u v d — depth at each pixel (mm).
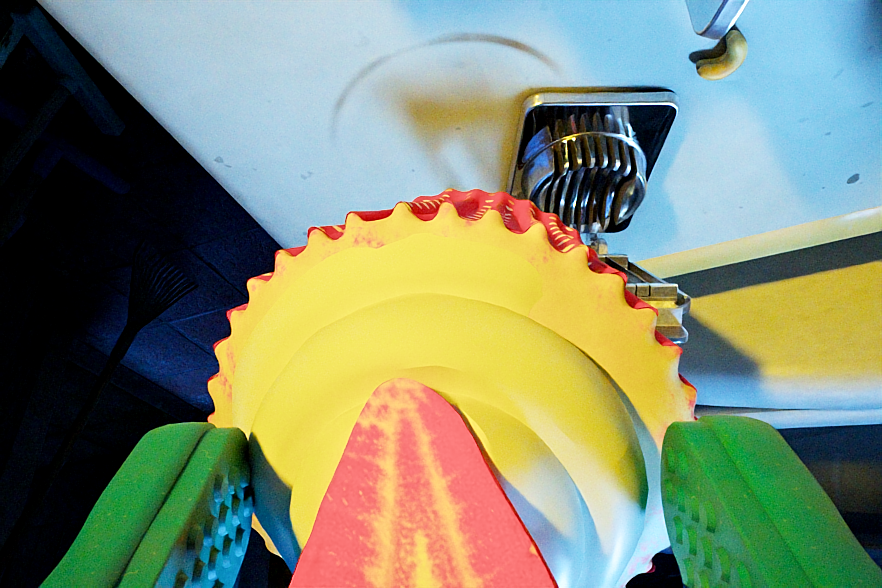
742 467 79
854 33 384
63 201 1819
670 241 521
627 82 402
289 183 460
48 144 1602
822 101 420
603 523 89
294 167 448
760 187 477
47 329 2132
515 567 75
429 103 409
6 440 1961
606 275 95
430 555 76
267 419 91
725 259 539
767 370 588
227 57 381
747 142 443
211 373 2618
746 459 80
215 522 80
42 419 2141
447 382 85
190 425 89
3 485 1995
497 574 75
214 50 377
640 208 490
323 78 393
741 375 594
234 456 89
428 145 435
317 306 95
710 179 469
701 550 79
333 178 457
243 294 2218
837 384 571
